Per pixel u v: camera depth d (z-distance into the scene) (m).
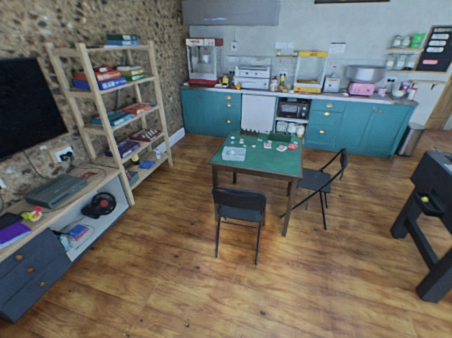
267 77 3.347
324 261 1.829
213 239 2.018
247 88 3.518
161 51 3.116
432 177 1.553
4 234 1.348
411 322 1.443
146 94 2.941
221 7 3.048
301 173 1.679
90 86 1.723
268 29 3.411
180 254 1.878
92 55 2.085
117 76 1.959
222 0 3.002
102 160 2.177
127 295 1.579
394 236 2.012
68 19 1.822
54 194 1.603
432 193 1.557
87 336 1.363
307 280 1.686
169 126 3.631
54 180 1.756
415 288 1.605
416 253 1.903
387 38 3.061
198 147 3.669
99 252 1.889
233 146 2.074
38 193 1.611
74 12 1.866
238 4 2.973
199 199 2.508
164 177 2.890
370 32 3.080
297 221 2.221
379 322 1.441
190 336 1.367
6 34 1.457
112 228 2.124
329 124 3.309
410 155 3.426
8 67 1.385
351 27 3.111
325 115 3.258
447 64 3.013
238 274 1.724
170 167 3.109
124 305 1.521
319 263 1.812
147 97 2.969
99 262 1.806
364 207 2.410
